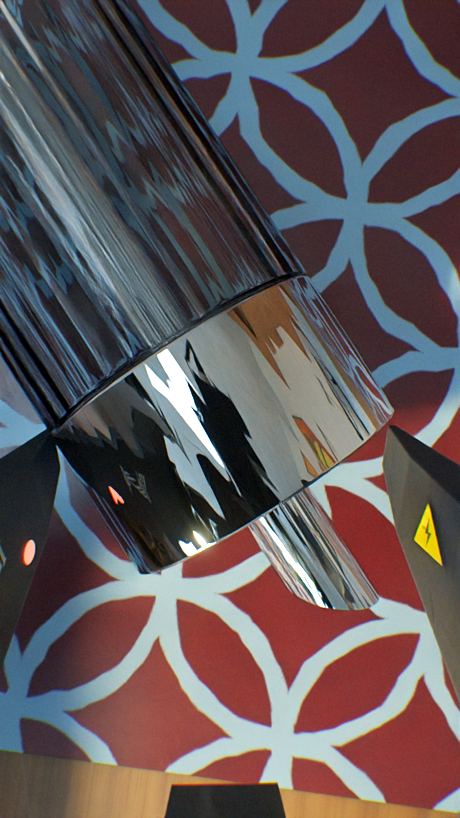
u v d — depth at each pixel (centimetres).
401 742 15.6
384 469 12.8
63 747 15.5
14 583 10.6
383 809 15.6
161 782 15.6
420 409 15.9
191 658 15.6
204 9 16.3
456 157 16.2
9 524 10.3
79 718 15.5
